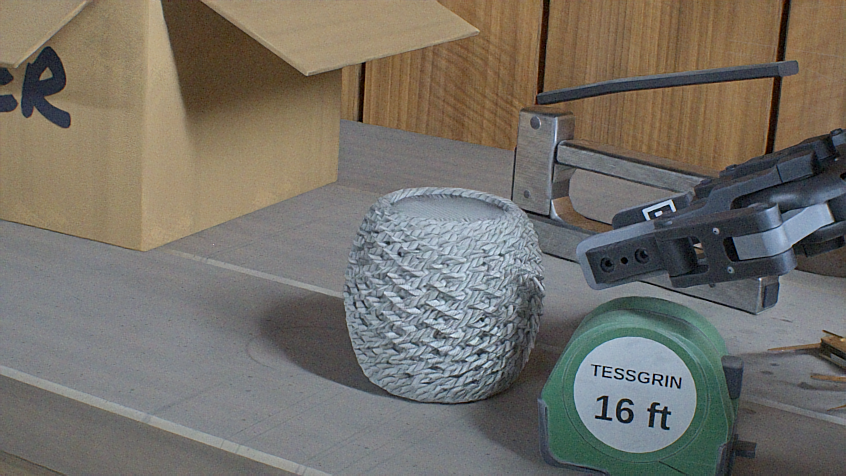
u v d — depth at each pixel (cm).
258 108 95.7
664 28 113.1
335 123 104.7
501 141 122.2
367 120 128.5
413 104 125.8
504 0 119.4
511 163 115.0
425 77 124.6
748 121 111.2
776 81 110.4
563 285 86.5
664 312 61.6
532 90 119.8
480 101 122.5
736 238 56.2
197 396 67.5
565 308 82.6
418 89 125.2
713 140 112.9
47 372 69.1
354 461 62.0
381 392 69.4
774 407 71.0
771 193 58.7
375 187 105.4
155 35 84.8
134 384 68.4
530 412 68.2
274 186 99.1
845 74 106.7
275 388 69.0
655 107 114.8
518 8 119.0
